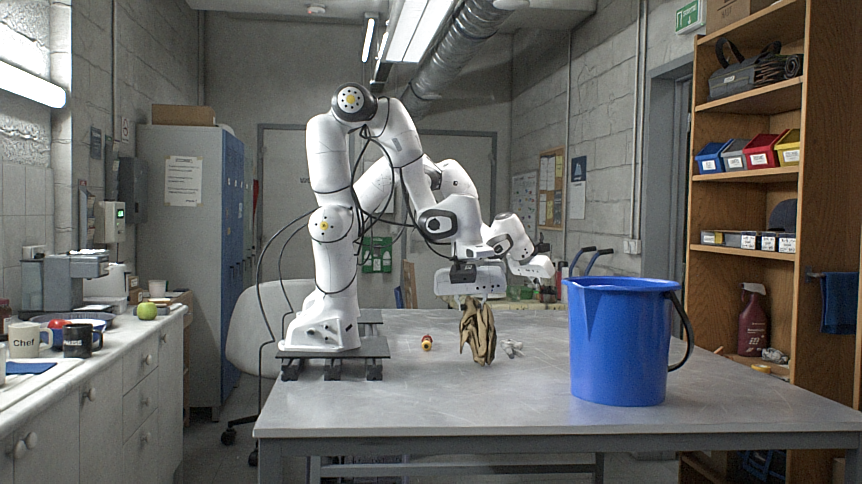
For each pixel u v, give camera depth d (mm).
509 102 6751
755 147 2346
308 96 6501
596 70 4554
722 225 2685
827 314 1997
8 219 2759
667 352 1606
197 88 6081
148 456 2679
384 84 6116
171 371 3040
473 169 6736
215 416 4375
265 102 6453
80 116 3316
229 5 4600
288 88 6474
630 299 1546
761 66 2266
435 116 6664
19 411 1546
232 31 6386
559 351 2192
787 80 2103
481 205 6763
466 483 3469
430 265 6725
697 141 2656
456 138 6701
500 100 6739
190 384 4339
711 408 1572
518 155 6475
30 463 1632
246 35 6403
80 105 3314
